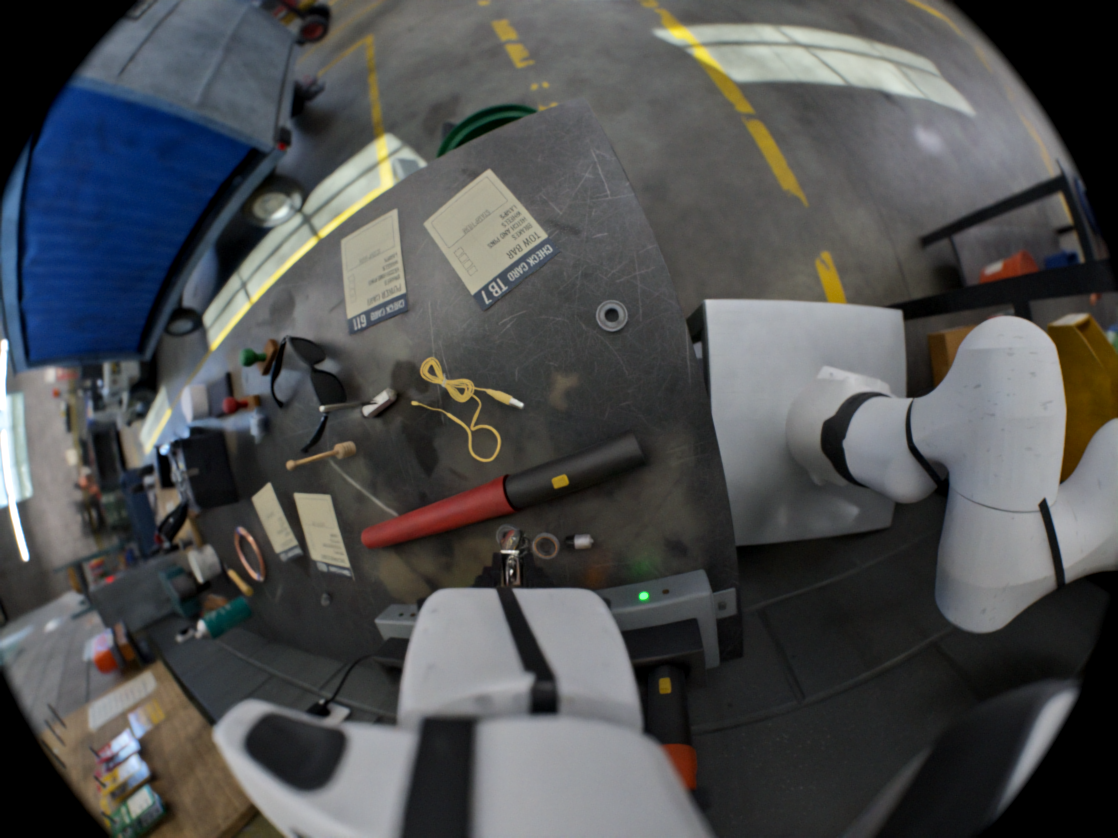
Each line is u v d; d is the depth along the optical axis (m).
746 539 0.471
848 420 0.290
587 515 0.358
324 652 0.557
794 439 0.413
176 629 0.704
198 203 0.851
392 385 0.391
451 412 0.377
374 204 0.360
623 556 0.356
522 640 0.110
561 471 0.316
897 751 0.102
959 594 0.108
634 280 0.308
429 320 0.366
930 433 0.156
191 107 0.377
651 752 0.057
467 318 0.355
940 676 0.131
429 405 0.382
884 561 0.351
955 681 0.110
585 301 0.323
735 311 0.426
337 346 0.405
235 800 0.139
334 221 1.383
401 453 0.403
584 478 0.311
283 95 0.813
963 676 0.106
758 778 0.171
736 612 0.329
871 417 0.254
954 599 0.112
